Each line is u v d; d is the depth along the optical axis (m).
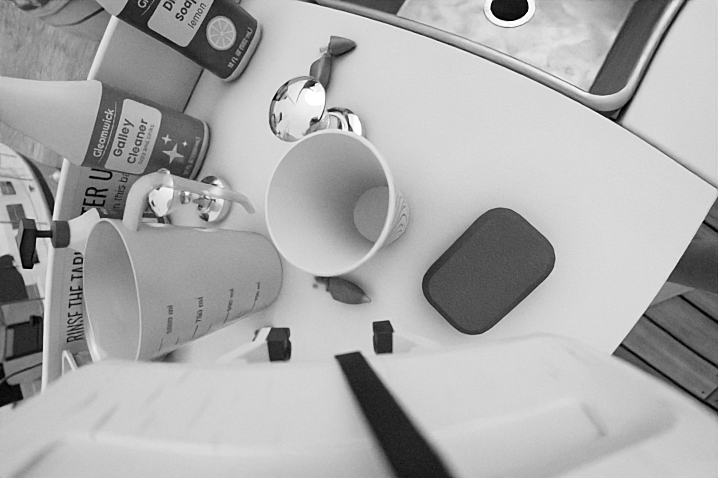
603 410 0.055
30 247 0.199
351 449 0.055
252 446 0.052
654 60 0.159
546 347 0.088
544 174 0.192
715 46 0.142
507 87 0.200
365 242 0.226
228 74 0.287
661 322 0.786
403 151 0.231
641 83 0.165
